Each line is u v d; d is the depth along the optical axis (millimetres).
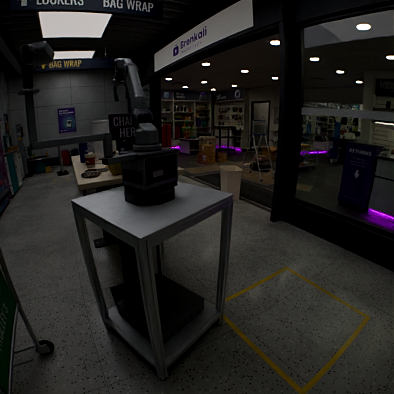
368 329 1127
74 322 1311
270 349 1128
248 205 3372
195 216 859
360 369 885
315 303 1438
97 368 1010
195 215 853
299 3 1855
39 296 1505
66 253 2124
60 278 1743
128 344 1188
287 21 2006
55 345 1114
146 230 712
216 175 5199
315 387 854
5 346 589
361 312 1275
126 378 971
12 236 2400
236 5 2445
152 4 2236
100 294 1184
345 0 1449
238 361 1073
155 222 768
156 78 5446
